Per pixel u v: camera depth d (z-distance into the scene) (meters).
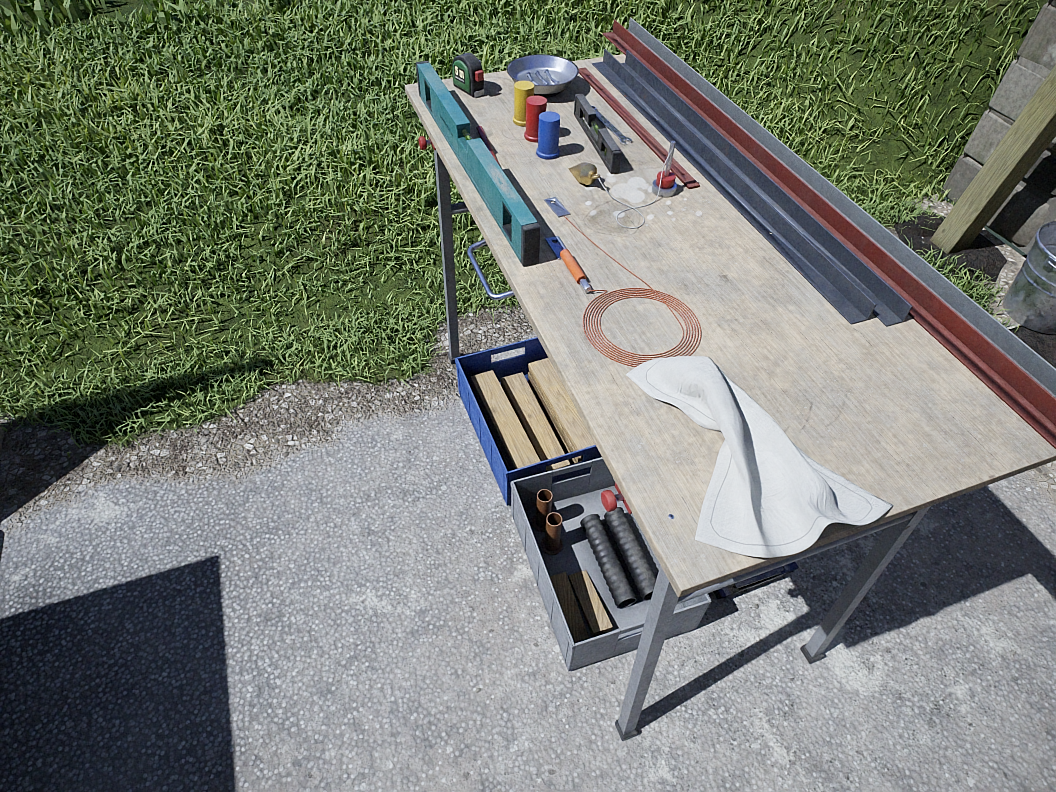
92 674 1.377
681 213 1.108
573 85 1.413
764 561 0.696
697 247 1.047
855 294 0.948
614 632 1.301
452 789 1.251
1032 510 1.676
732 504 0.735
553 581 1.491
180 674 1.380
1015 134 2.040
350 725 1.321
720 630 1.460
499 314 2.121
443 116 1.226
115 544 1.571
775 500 0.739
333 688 1.367
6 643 1.415
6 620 1.448
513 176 1.174
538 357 1.900
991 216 2.261
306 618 1.462
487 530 1.612
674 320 0.935
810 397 0.844
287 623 1.454
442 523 1.623
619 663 1.410
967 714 1.354
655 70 1.461
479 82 1.351
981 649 1.442
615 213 1.103
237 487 1.680
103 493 1.662
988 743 1.319
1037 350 2.061
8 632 1.431
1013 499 1.696
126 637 1.428
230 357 1.963
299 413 1.841
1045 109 1.943
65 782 1.248
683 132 1.256
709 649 1.432
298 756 1.283
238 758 1.279
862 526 0.726
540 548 1.570
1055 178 2.207
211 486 1.681
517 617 1.471
